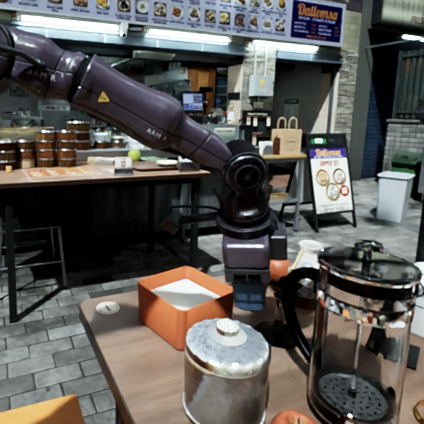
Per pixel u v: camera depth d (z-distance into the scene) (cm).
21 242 300.1
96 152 275.7
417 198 530.1
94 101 37.0
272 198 359.2
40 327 196.9
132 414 45.4
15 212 244.4
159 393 48.9
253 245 42.0
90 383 156.3
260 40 544.2
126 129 38.7
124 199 309.4
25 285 244.9
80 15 441.5
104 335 61.6
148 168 227.1
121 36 467.4
